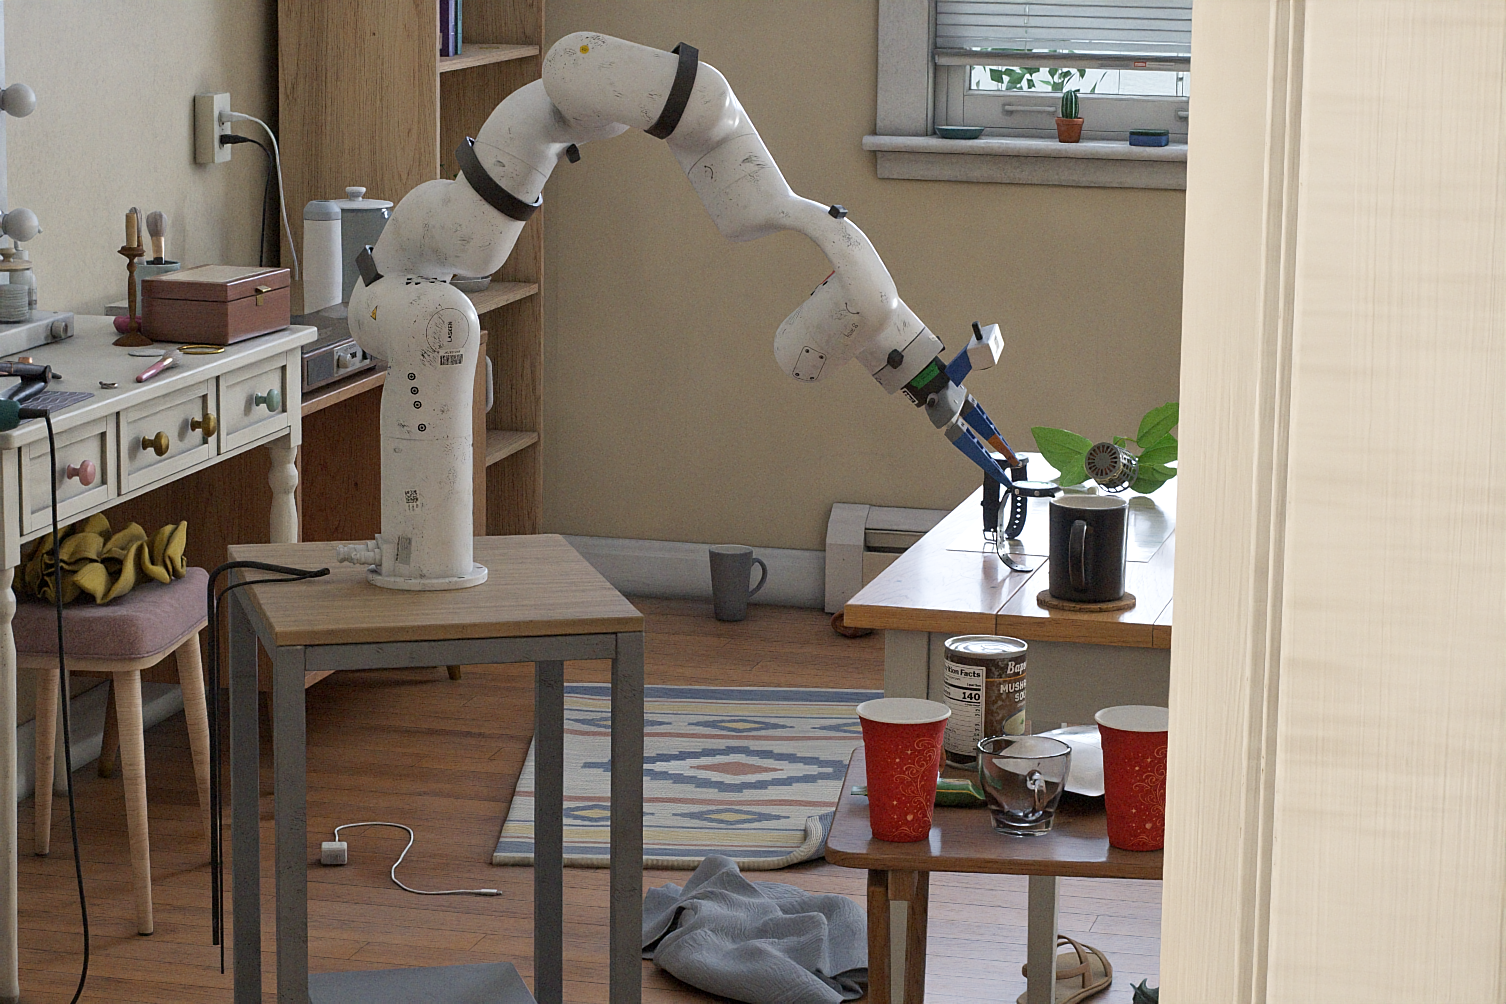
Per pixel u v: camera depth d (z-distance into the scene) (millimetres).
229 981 4858
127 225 5318
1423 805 1029
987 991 4861
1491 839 1026
